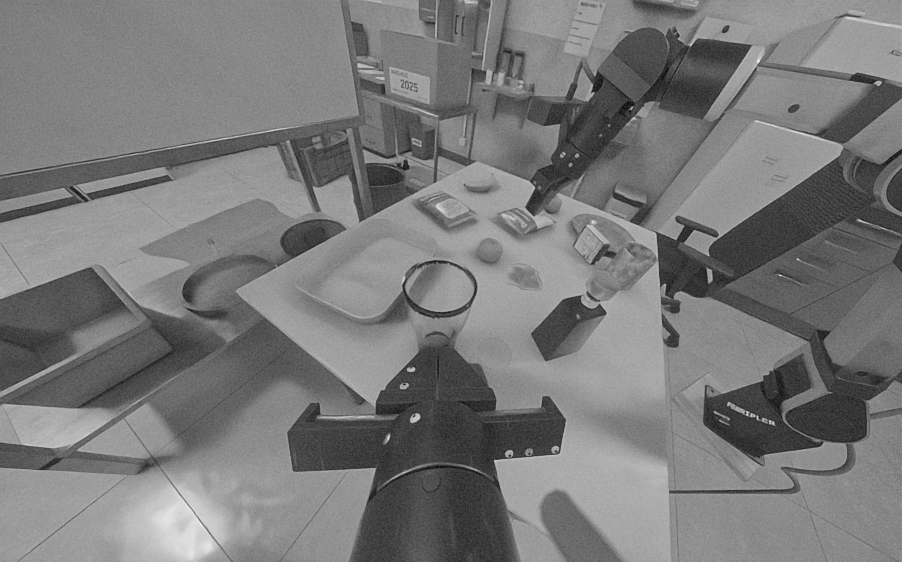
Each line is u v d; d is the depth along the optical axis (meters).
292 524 0.709
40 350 0.679
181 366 0.721
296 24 0.564
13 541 0.594
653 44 0.214
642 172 2.018
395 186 1.256
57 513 0.639
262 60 0.543
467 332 0.431
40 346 0.686
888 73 0.915
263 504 0.727
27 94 0.337
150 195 1.626
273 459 0.805
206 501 0.709
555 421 0.130
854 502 0.988
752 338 1.606
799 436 0.300
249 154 2.247
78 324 0.737
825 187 0.902
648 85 0.229
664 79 0.230
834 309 1.471
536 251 0.632
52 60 0.341
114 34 0.374
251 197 1.790
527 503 0.280
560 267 0.602
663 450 0.343
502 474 0.296
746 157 1.258
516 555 0.068
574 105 0.317
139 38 0.395
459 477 0.078
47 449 0.541
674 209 1.618
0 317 0.617
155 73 0.426
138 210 1.508
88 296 0.736
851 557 0.855
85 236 1.301
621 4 1.526
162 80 0.436
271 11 0.518
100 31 0.363
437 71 1.128
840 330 0.253
